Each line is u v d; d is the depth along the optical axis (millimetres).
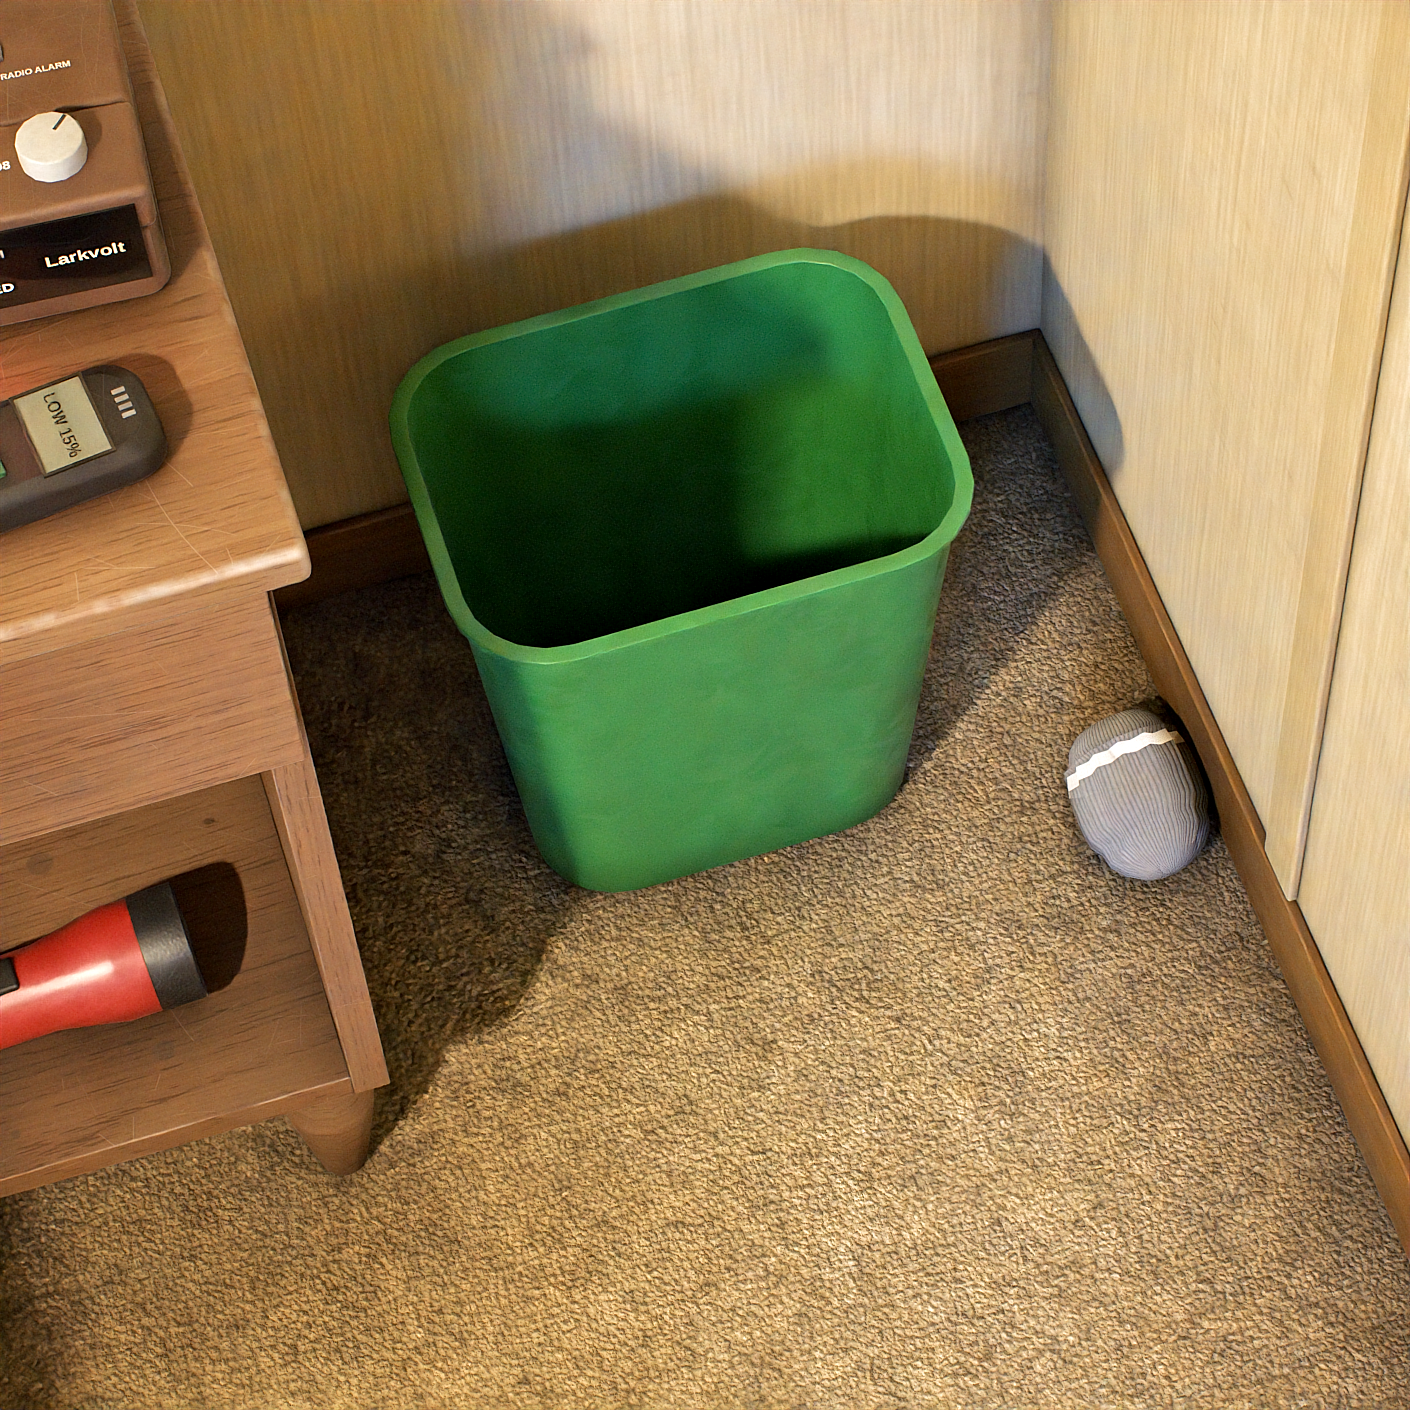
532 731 2003
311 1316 2052
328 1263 2067
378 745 2227
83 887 2028
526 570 2159
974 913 2156
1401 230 1625
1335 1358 2016
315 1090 1966
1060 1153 2081
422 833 2196
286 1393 2031
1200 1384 2012
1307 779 1978
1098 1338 2027
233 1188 2091
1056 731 2212
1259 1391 2008
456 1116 2107
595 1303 2049
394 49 1940
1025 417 2322
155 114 1656
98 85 1576
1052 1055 2110
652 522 2160
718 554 2197
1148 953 2138
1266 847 2089
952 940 2148
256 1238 2076
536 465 2097
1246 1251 2048
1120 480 2199
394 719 2235
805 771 2104
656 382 2075
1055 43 2074
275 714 1660
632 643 1920
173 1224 2082
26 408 1553
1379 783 1878
